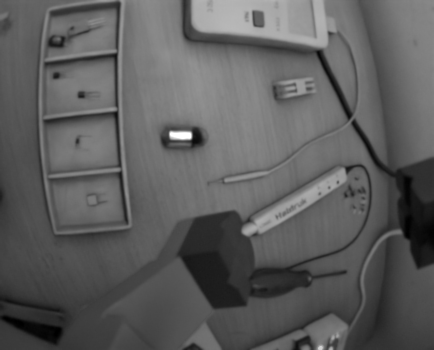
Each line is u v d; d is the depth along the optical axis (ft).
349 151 0.870
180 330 0.174
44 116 0.526
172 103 0.665
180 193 0.708
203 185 0.724
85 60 0.564
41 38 0.521
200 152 0.708
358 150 0.884
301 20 0.659
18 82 0.521
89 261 0.654
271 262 0.835
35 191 0.582
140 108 0.642
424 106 0.768
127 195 0.614
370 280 1.044
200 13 0.571
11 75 0.510
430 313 0.842
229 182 0.732
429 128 0.773
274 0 0.622
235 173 0.748
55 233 0.567
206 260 0.175
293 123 0.782
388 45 0.828
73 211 0.612
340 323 0.899
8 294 0.574
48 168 0.563
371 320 1.134
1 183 0.543
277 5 0.627
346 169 0.844
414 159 0.880
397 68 0.831
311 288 0.918
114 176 0.635
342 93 0.803
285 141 0.782
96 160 0.614
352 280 0.995
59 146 0.578
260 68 0.723
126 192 0.612
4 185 0.547
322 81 0.794
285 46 0.701
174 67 0.651
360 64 0.838
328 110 0.817
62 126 0.573
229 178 0.728
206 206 0.736
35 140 0.564
